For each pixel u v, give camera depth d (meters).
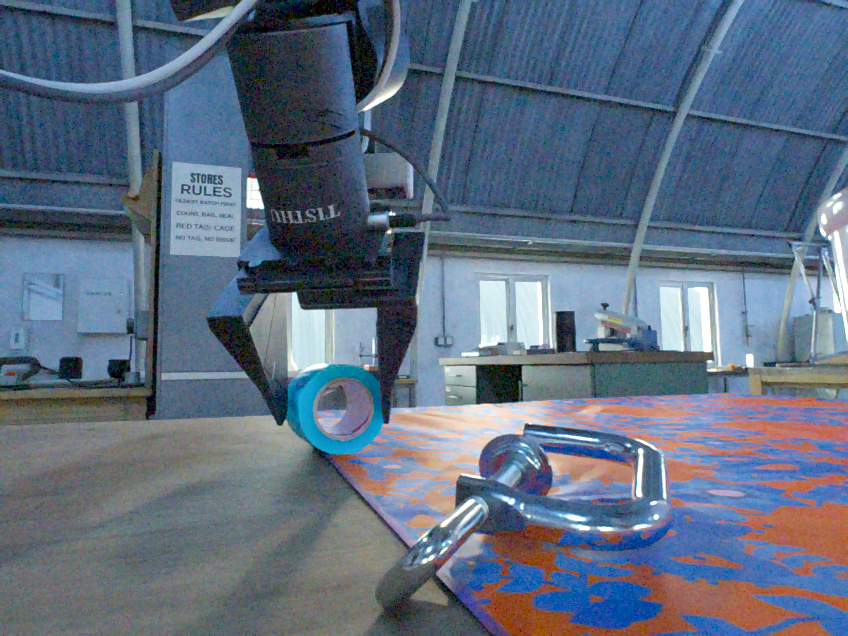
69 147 4.184
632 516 0.145
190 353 1.712
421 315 5.676
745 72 5.371
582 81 5.029
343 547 0.159
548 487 0.188
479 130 5.017
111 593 0.128
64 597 0.126
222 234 1.773
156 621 0.114
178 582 0.135
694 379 2.334
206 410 1.712
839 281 0.347
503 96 4.910
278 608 0.119
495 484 0.155
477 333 5.905
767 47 5.252
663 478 0.179
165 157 1.739
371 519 0.188
